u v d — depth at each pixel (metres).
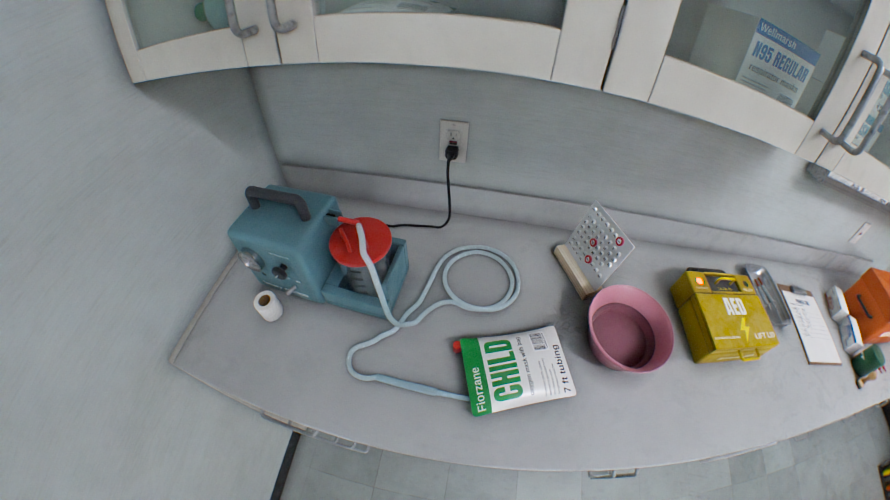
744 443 0.408
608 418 0.488
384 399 0.502
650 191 0.741
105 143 0.305
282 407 0.459
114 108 0.308
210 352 0.504
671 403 0.500
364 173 0.831
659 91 0.269
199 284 0.577
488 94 0.637
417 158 0.783
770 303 0.663
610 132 0.650
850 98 0.190
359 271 0.541
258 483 0.737
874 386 0.400
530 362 0.534
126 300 0.371
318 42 0.282
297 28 0.271
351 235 0.565
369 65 0.618
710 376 0.535
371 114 0.707
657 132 0.624
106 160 0.313
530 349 0.555
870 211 0.572
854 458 0.703
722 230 0.771
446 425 0.478
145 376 0.397
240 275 0.659
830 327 0.594
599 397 0.521
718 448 0.413
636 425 0.473
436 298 0.675
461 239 0.811
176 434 0.450
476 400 0.492
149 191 0.418
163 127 0.426
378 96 0.671
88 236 0.291
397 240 0.647
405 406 0.497
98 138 0.289
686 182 0.699
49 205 0.214
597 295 0.612
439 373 0.550
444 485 1.003
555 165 0.738
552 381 0.515
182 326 0.518
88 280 0.290
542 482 1.019
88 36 0.218
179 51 0.287
